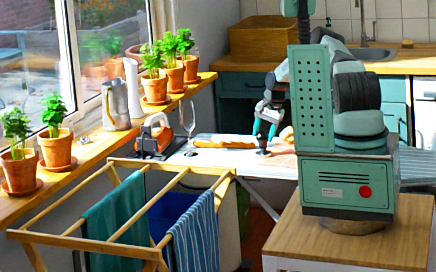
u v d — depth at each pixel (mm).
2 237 2506
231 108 4528
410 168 2471
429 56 3992
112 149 2810
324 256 1903
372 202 1953
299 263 1935
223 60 4367
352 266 1877
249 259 3671
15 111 2398
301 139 2008
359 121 1975
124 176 3314
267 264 1970
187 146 2907
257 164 2631
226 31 4585
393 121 3890
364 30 4372
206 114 4240
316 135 1989
